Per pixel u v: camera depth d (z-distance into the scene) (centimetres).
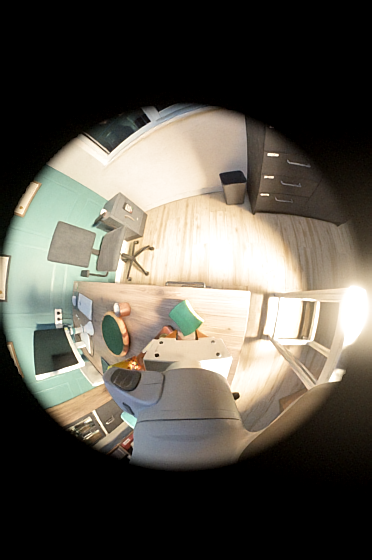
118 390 5.8
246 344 83.5
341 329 11.4
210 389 5.8
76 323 80.5
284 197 49.8
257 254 85.2
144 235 145.6
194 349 13.2
